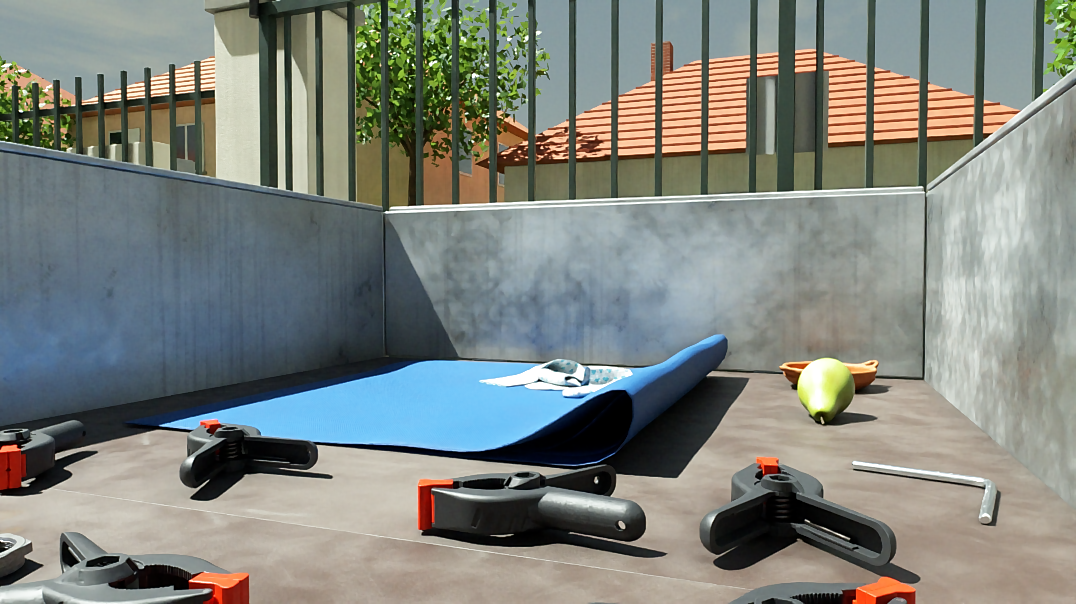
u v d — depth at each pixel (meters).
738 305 1.380
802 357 1.342
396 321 1.643
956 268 1.011
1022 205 0.703
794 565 0.447
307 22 2.423
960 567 0.444
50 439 0.649
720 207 1.386
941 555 0.463
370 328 1.603
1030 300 0.674
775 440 0.794
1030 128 0.680
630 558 0.458
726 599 0.399
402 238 1.631
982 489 0.609
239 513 0.545
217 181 1.181
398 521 0.527
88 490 0.605
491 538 0.493
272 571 0.437
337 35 2.575
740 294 1.378
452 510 0.488
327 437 0.792
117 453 0.733
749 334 1.374
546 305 1.515
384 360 1.578
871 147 1.758
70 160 0.947
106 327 0.999
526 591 0.409
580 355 1.492
